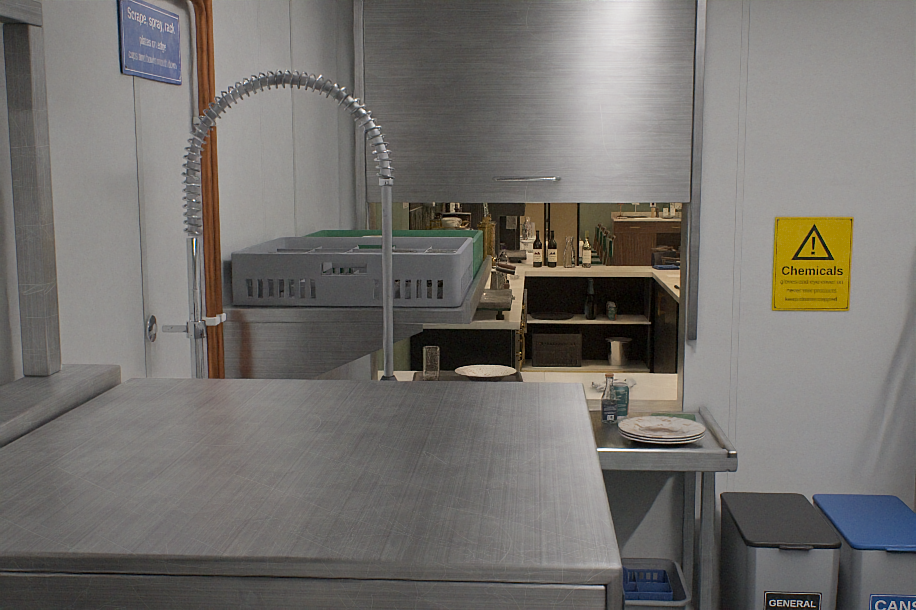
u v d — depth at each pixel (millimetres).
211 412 1295
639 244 15869
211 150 2221
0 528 889
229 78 2435
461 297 2388
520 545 846
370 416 1272
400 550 836
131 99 1847
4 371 1411
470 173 3743
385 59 3709
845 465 3821
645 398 4026
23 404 1245
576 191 3727
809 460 3827
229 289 2445
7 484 1010
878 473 3817
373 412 1292
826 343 3768
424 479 1021
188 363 2159
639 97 3670
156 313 1975
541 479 1020
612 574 805
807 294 3744
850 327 3755
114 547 844
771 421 3817
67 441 1163
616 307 9073
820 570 3287
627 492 3886
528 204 12913
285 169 2985
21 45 1348
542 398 1366
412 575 816
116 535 871
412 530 881
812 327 3763
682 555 3838
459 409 1307
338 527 888
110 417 1271
